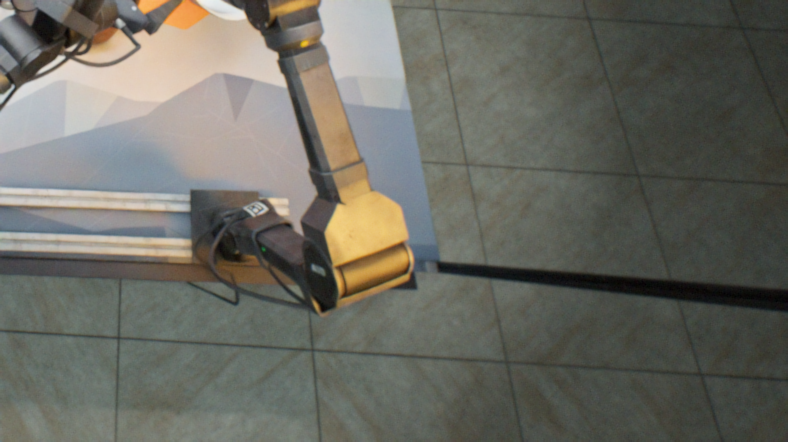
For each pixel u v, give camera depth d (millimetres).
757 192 1711
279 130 988
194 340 1516
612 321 1562
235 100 1007
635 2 1953
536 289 1589
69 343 1506
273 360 1503
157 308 1544
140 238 885
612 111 1798
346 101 1012
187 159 964
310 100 469
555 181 1707
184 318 1536
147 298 1553
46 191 908
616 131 1773
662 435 1462
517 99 1805
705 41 1902
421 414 1465
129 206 903
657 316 1570
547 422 1466
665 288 551
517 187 1697
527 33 1896
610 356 1529
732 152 1757
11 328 1516
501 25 1905
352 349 1518
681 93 1828
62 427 1433
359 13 1081
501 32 1895
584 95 1816
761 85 1846
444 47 1868
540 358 1522
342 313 1552
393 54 1050
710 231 1663
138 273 896
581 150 1746
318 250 482
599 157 1739
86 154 963
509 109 1791
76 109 993
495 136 1756
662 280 550
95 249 877
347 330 1536
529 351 1528
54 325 1521
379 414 1462
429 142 1743
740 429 1472
